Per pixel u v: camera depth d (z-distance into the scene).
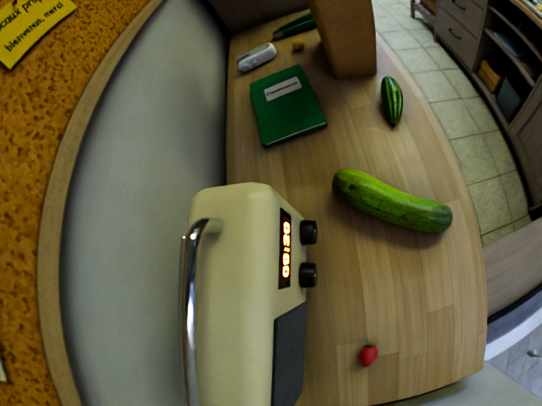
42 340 0.065
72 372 0.080
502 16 0.349
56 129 0.115
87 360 0.100
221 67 0.509
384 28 1.450
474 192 0.890
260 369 0.131
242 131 0.401
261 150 0.372
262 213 0.168
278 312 0.161
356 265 0.265
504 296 0.393
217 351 0.141
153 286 0.207
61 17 0.088
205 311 0.155
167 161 0.276
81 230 0.142
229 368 0.133
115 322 0.146
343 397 0.206
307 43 0.422
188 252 0.134
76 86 0.133
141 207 0.219
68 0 0.086
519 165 0.742
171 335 0.204
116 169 0.193
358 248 0.271
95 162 0.168
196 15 0.413
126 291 0.172
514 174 0.768
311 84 0.378
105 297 0.147
